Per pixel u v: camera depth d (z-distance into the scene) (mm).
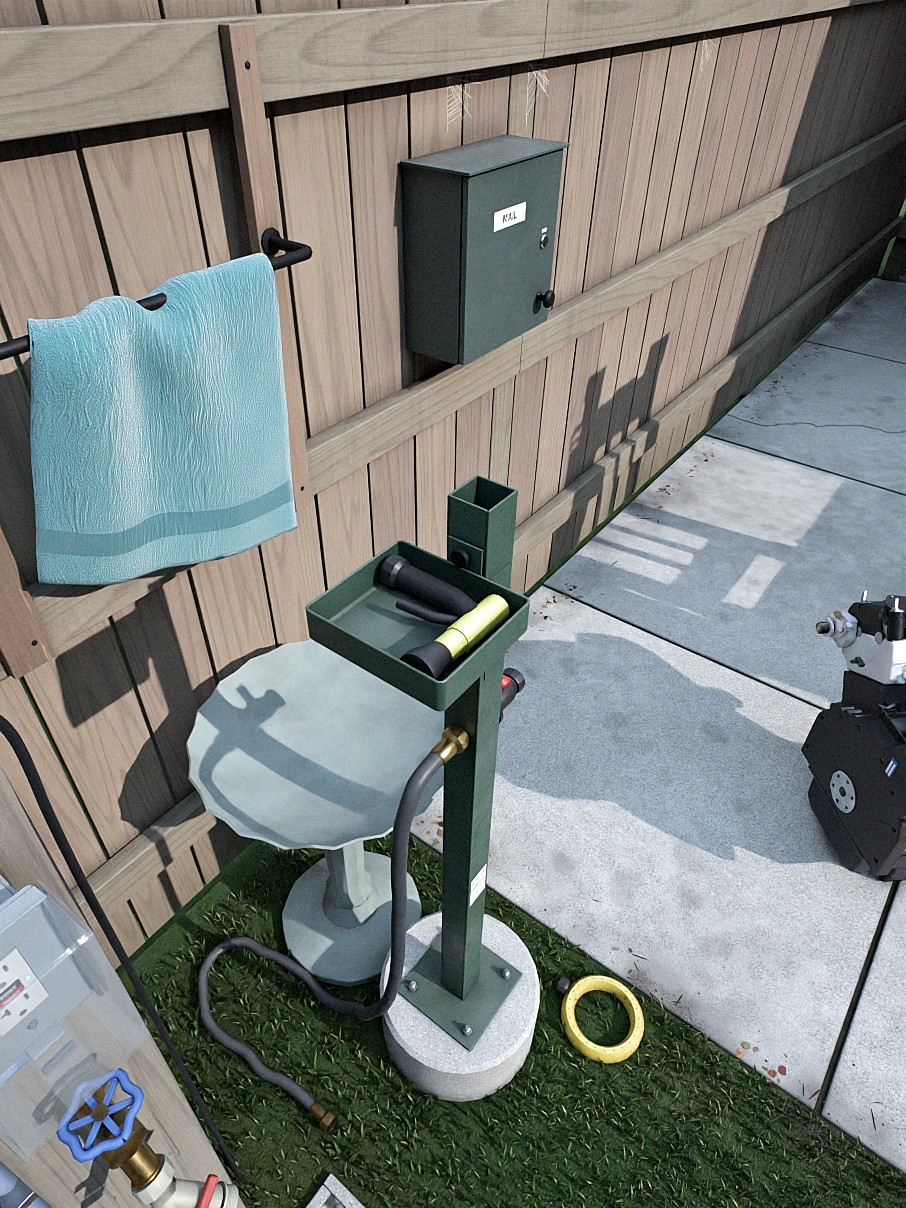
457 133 1398
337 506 1546
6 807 514
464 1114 1418
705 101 2130
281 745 1352
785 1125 1407
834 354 4094
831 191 3463
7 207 870
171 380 926
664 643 2380
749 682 2255
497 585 778
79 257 953
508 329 1529
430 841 1845
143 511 986
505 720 2137
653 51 1818
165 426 963
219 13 974
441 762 935
